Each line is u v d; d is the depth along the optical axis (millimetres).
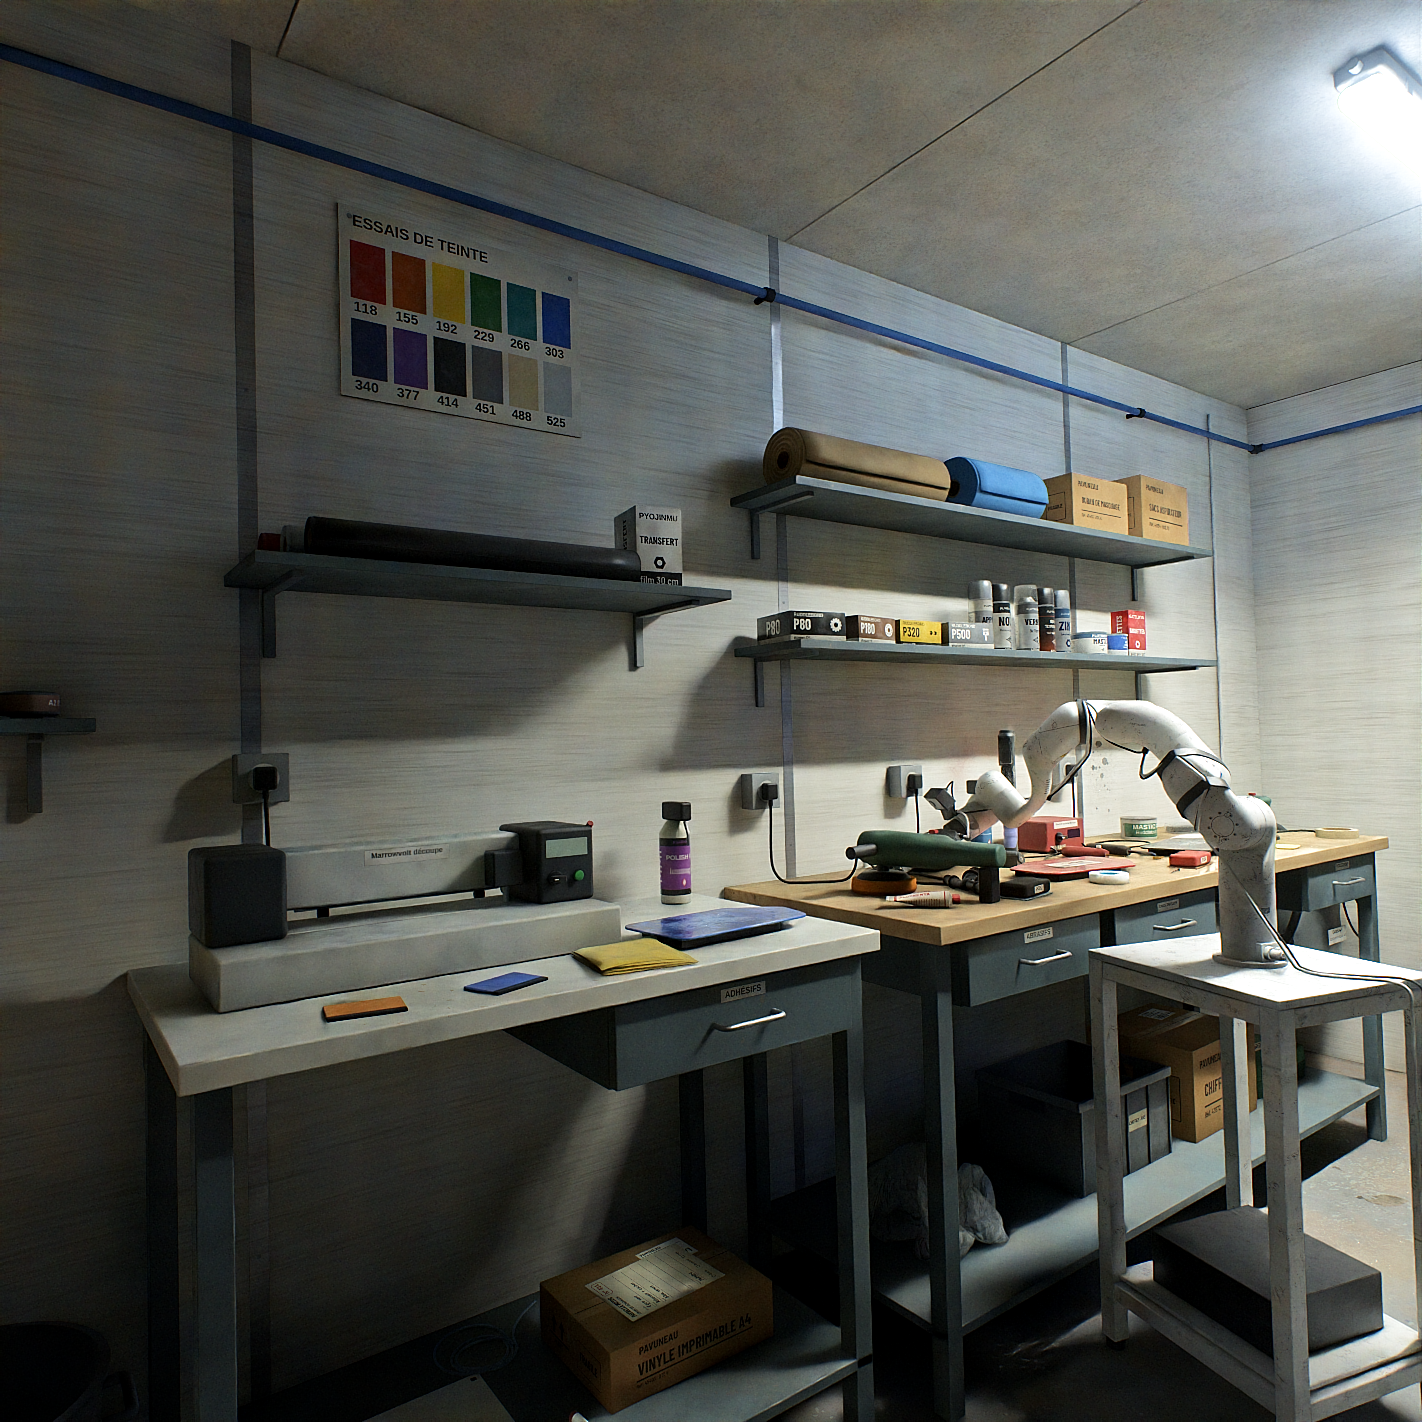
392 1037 1205
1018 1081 2557
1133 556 3117
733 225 2343
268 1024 1221
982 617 2626
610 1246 2049
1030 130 2015
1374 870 2890
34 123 1525
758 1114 2201
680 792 2194
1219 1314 1762
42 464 1515
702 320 2278
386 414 1834
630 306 2162
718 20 1683
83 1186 1513
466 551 1648
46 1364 1398
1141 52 1791
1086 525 2778
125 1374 1383
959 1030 2715
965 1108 2718
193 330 1646
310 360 1756
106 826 1548
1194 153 2111
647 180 2158
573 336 2065
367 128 1832
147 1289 1526
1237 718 3702
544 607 2012
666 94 1872
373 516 1813
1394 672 3429
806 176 2159
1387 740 3448
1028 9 1676
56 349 1531
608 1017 1417
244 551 1679
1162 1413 1751
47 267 1528
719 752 2262
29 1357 1399
